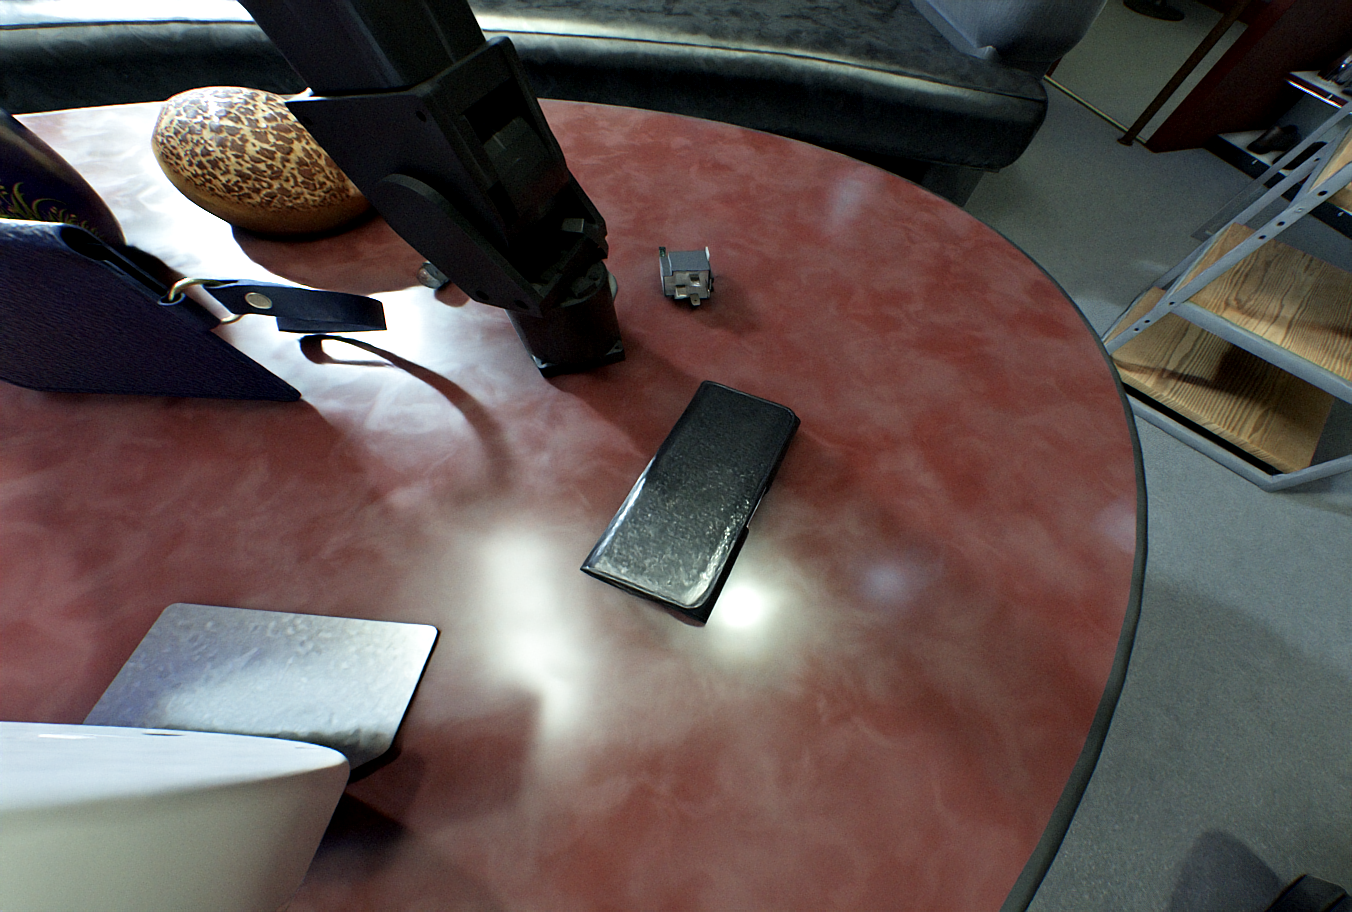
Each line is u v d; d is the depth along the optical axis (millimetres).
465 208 170
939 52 818
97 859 70
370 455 233
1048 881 588
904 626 217
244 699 175
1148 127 2600
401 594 202
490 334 280
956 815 181
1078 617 227
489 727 181
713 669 199
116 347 199
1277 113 1730
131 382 225
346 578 203
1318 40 1466
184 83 682
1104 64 3041
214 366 214
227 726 171
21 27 595
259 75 699
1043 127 1711
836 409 278
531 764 176
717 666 200
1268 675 752
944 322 328
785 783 181
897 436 272
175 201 311
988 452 273
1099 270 1282
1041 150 1615
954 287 349
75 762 89
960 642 216
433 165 156
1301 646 783
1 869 62
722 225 359
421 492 226
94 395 234
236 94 262
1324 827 650
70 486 211
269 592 197
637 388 271
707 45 775
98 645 181
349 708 177
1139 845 617
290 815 100
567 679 192
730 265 335
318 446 233
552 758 178
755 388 280
